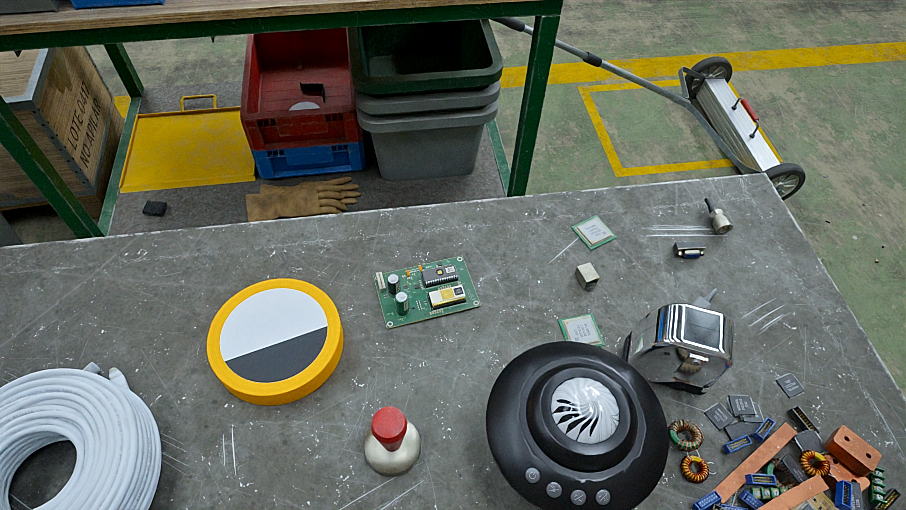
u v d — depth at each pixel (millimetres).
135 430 468
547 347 508
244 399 536
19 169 1557
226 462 507
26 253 629
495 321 597
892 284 1710
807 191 1920
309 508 487
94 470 446
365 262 635
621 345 585
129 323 583
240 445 516
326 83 1709
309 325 561
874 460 496
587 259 646
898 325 1628
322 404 540
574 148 2004
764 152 1862
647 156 1992
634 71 2265
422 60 1786
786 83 2254
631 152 2001
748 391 560
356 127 1533
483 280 626
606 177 1928
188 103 1826
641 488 441
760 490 495
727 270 643
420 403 544
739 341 592
